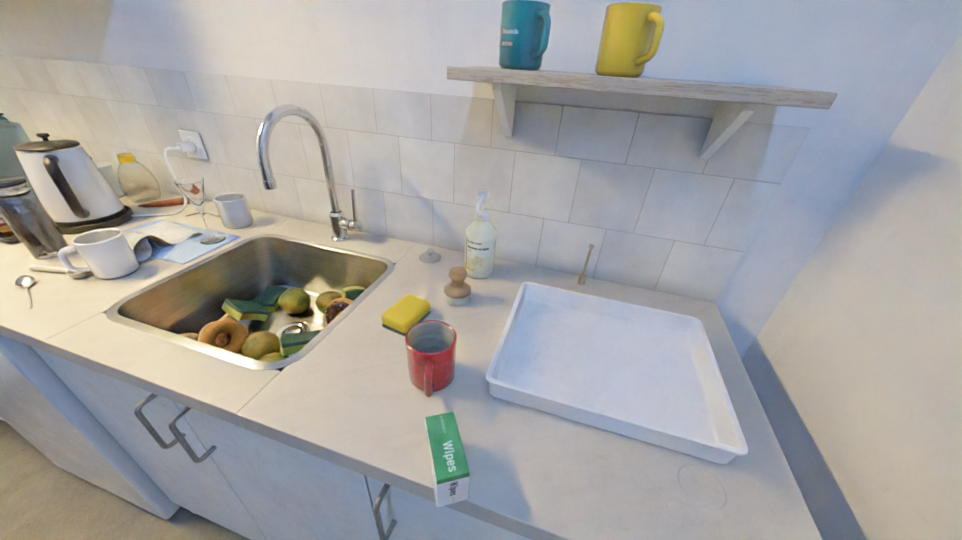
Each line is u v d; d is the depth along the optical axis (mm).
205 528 1162
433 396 561
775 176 665
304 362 607
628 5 504
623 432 512
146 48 961
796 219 696
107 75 1045
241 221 1018
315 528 780
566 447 499
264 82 896
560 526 413
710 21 587
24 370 748
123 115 1110
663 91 511
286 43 832
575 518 421
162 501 1106
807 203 676
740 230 732
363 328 689
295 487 679
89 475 1145
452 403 551
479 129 790
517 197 845
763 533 418
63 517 1167
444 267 903
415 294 795
